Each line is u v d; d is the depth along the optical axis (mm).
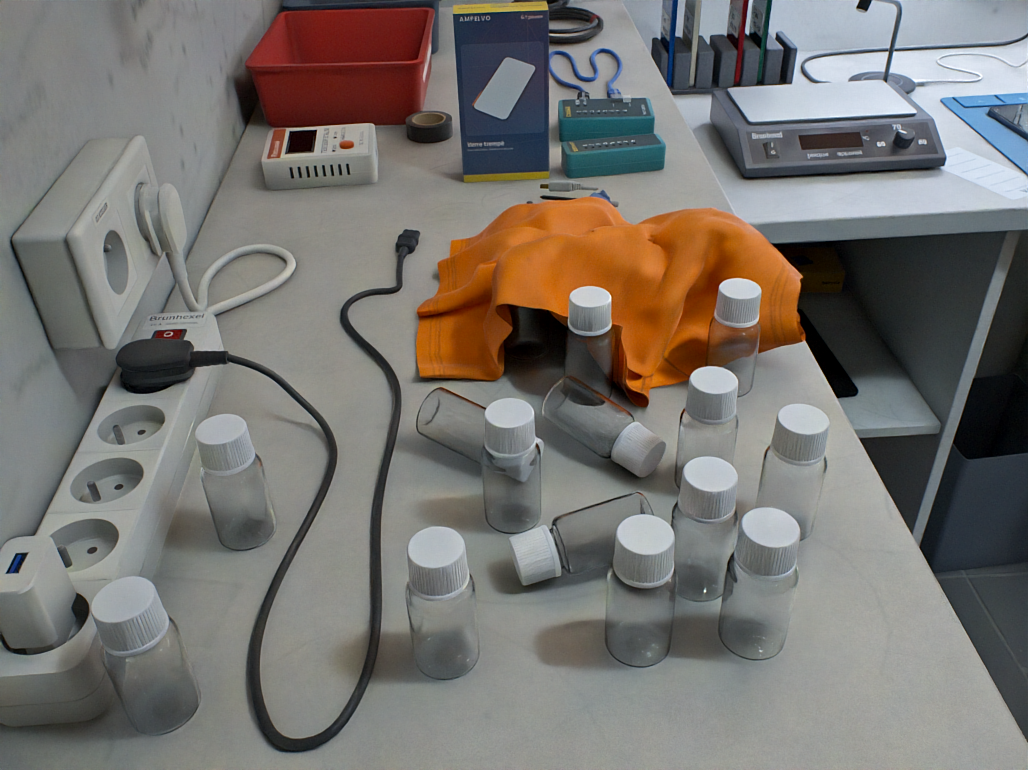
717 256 688
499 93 917
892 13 1561
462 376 691
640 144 968
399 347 732
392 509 588
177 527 581
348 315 771
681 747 452
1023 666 1556
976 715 463
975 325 1256
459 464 620
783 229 1106
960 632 502
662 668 488
